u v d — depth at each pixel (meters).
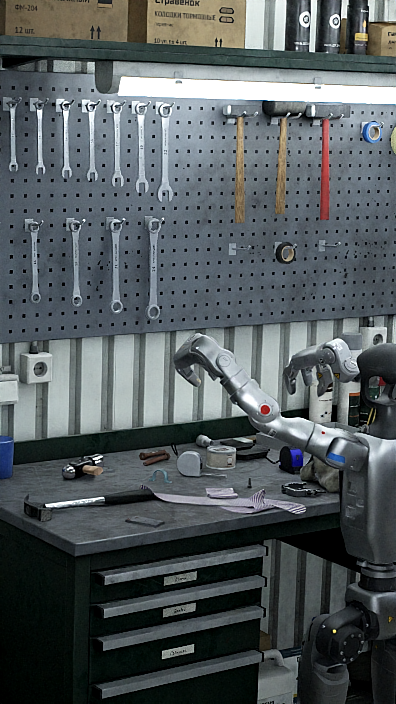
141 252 4.074
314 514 3.662
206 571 3.539
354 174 4.459
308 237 4.395
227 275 4.249
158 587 3.466
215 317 4.247
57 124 3.871
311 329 4.509
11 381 3.888
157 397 4.208
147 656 3.477
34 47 3.551
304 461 4.094
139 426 4.201
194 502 3.636
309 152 4.350
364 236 4.517
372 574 3.454
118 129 3.936
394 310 4.630
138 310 4.096
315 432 3.331
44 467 3.939
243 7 3.896
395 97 4.234
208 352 3.341
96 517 3.489
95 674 3.402
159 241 4.102
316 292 4.443
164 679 3.477
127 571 3.378
